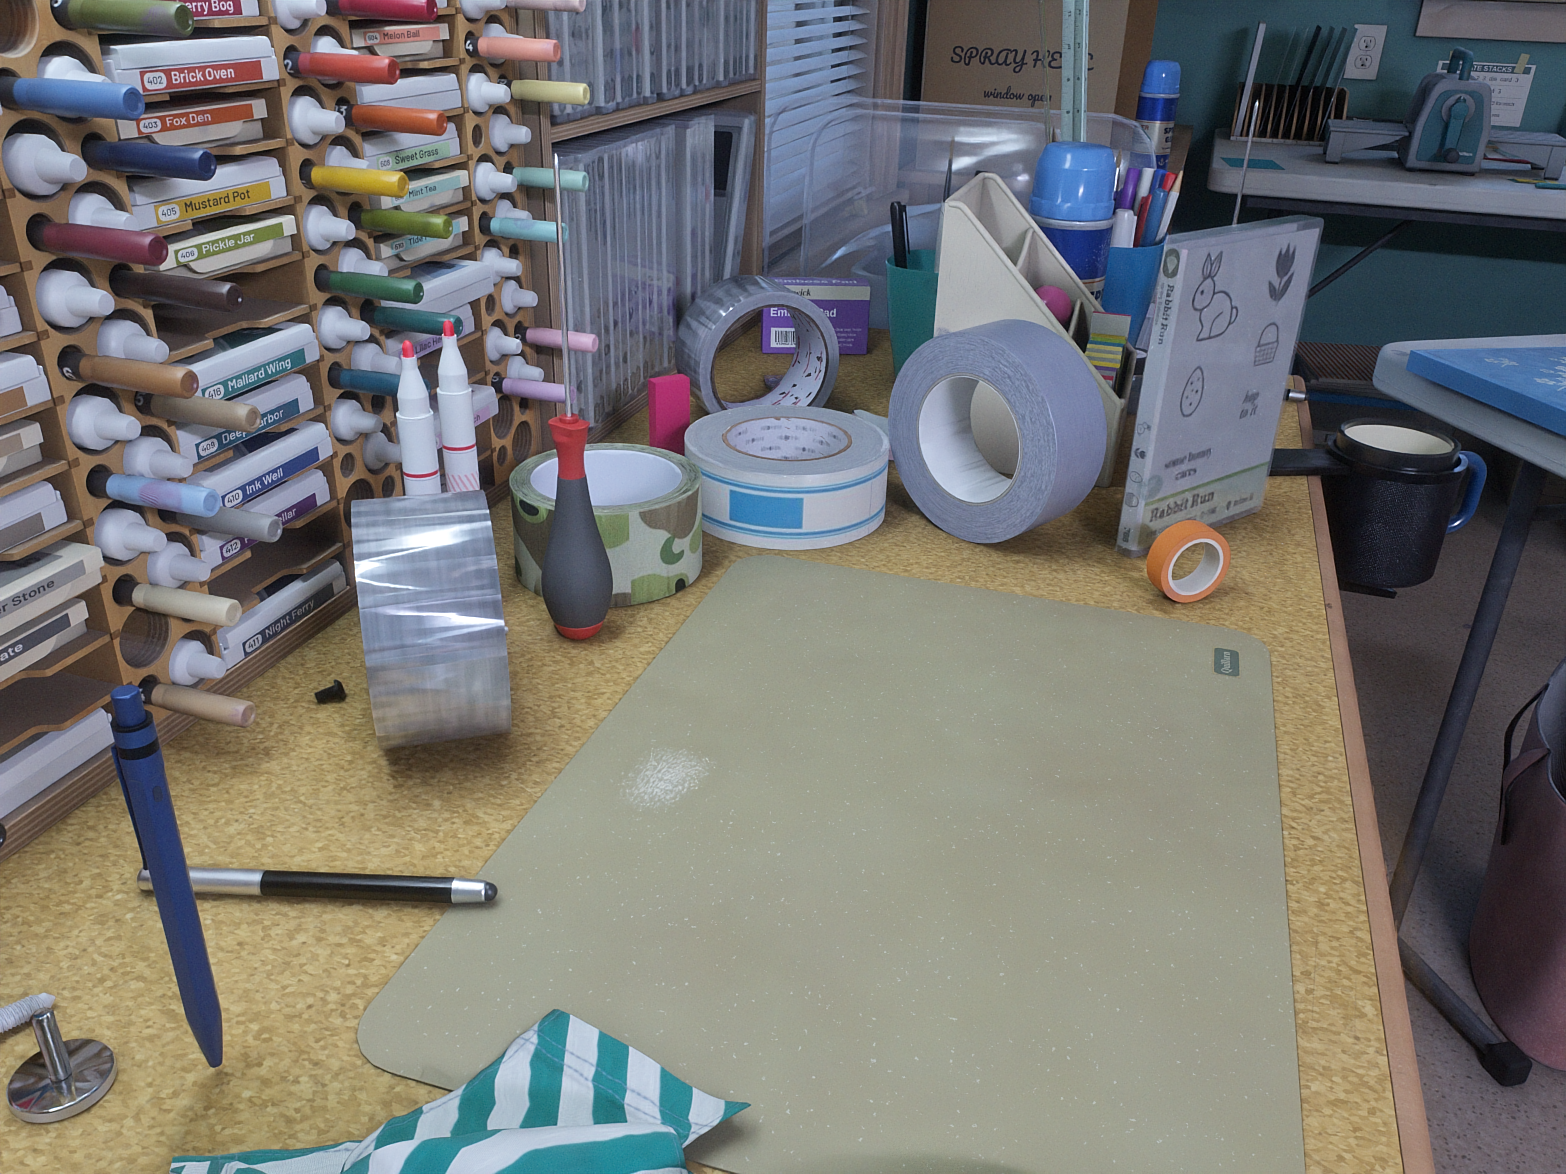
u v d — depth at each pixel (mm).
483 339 759
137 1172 365
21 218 446
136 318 508
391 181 569
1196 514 786
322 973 437
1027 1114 392
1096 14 2084
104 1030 412
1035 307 829
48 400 471
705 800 532
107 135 475
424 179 677
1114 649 660
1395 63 2897
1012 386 718
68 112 425
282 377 607
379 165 640
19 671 489
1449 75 2500
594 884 482
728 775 548
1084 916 474
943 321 852
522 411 827
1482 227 2983
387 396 675
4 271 444
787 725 585
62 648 506
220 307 479
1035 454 721
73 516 495
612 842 505
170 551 539
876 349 1155
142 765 340
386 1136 359
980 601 705
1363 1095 404
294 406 607
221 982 432
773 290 888
